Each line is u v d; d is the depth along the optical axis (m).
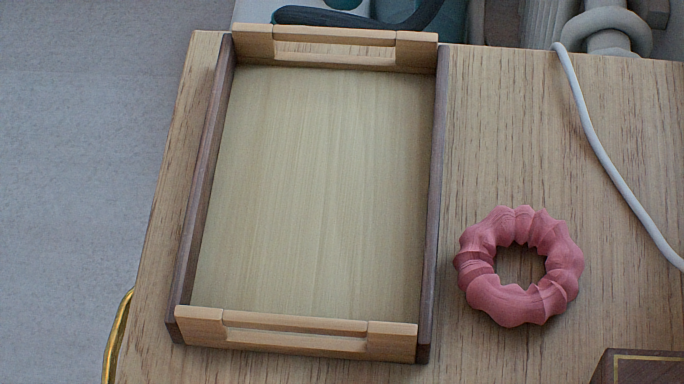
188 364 0.699
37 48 1.837
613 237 0.738
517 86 0.810
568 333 0.701
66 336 1.542
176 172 0.779
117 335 0.787
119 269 1.599
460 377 0.688
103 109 1.760
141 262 0.741
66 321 1.555
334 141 0.779
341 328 0.659
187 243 0.708
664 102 0.798
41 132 1.740
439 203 0.718
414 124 0.785
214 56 0.835
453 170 0.772
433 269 0.691
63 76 1.801
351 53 0.832
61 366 1.517
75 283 1.589
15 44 1.845
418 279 0.718
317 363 0.697
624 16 0.954
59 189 1.679
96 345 1.534
